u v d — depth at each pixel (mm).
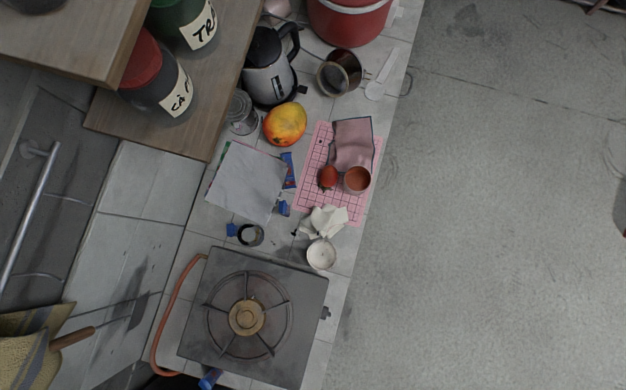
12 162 438
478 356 1739
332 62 954
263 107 1061
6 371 409
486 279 1793
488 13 2004
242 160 1053
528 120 1914
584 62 1963
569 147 1893
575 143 1896
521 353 1742
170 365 975
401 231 1827
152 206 804
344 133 1056
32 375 466
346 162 1041
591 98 1933
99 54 269
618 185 1863
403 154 1886
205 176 1051
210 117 524
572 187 1861
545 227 1831
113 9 275
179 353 905
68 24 273
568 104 1927
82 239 607
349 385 1719
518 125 1910
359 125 1073
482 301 1777
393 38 1117
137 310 746
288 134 970
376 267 1800
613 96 1934
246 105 960
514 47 1975
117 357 840
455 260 1806
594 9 1955
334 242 1024
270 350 874
